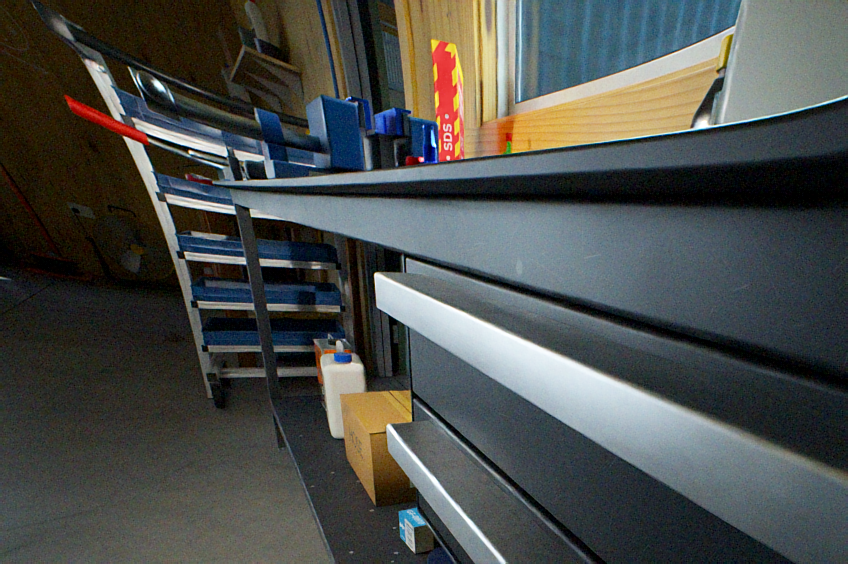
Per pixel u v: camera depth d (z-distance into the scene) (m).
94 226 5.461
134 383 2.951
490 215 0.289
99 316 4.245
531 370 0.217
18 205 5.511
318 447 1.798
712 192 0.159
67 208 5.587
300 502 1.929
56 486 1.901
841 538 0.113
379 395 1.663
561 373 0.198
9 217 5.520
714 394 0.159
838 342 0.137
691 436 0.146
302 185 0.518
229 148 1.349
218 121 0.662
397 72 6.200
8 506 1.770
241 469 2.128
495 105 1.662
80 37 2.095
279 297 2.592
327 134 0.669
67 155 5.497
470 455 0.391
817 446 0.124
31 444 2.172
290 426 1.947
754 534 0.133
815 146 0.094
